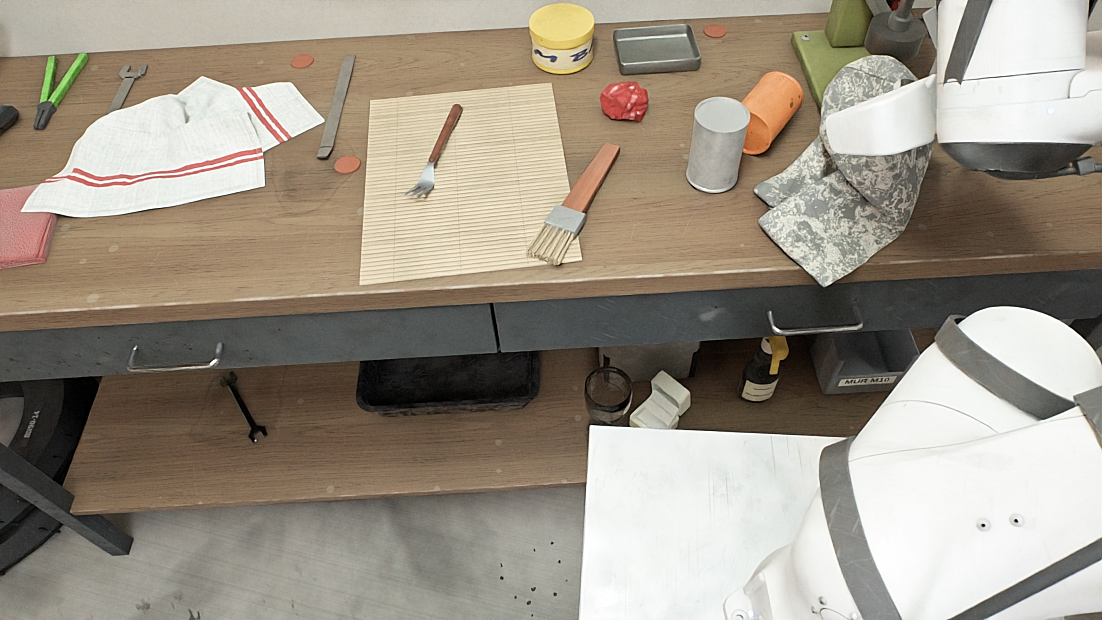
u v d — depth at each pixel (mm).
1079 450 349
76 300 881
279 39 1188
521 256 902
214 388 1483
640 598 748
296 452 1397
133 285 893
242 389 1481
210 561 1500
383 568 1486
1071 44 516
